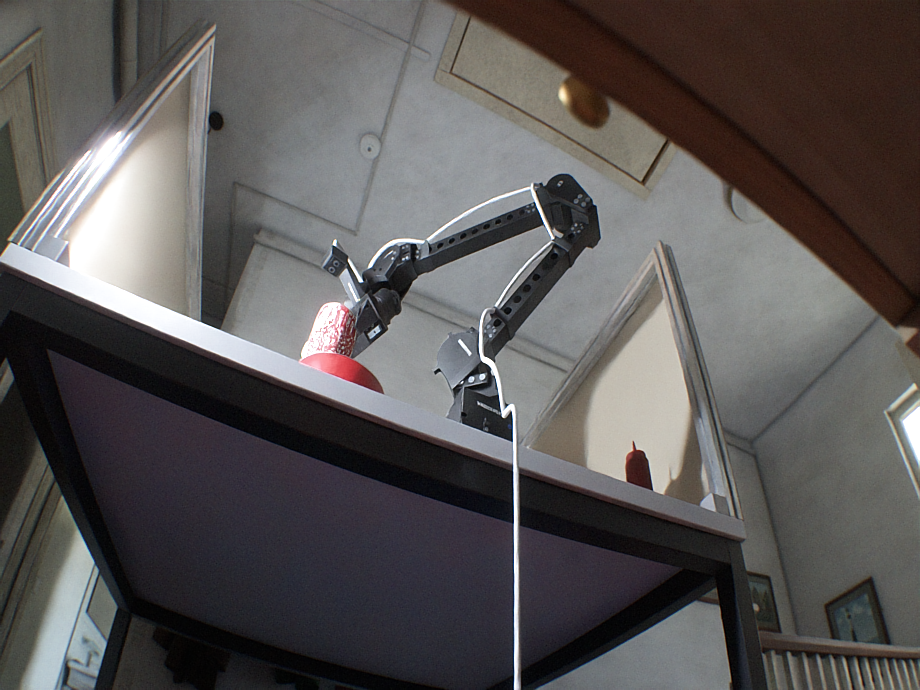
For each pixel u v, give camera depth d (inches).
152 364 23.05
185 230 53.13
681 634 104.43
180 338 24.01
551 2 7.12
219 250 120.23
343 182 107.07
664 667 98.21
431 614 45.04
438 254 42.82
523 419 118.46
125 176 34.63
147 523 38.94
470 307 127.32
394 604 44.07
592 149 98.07
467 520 33.02
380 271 42.19
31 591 97.37
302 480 31.41
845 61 6.96
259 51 88.99
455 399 31.51
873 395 114.11
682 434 43.91
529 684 53.67
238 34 86.76
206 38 39.15
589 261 115.84
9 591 84.41
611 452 54.43
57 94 70.18
